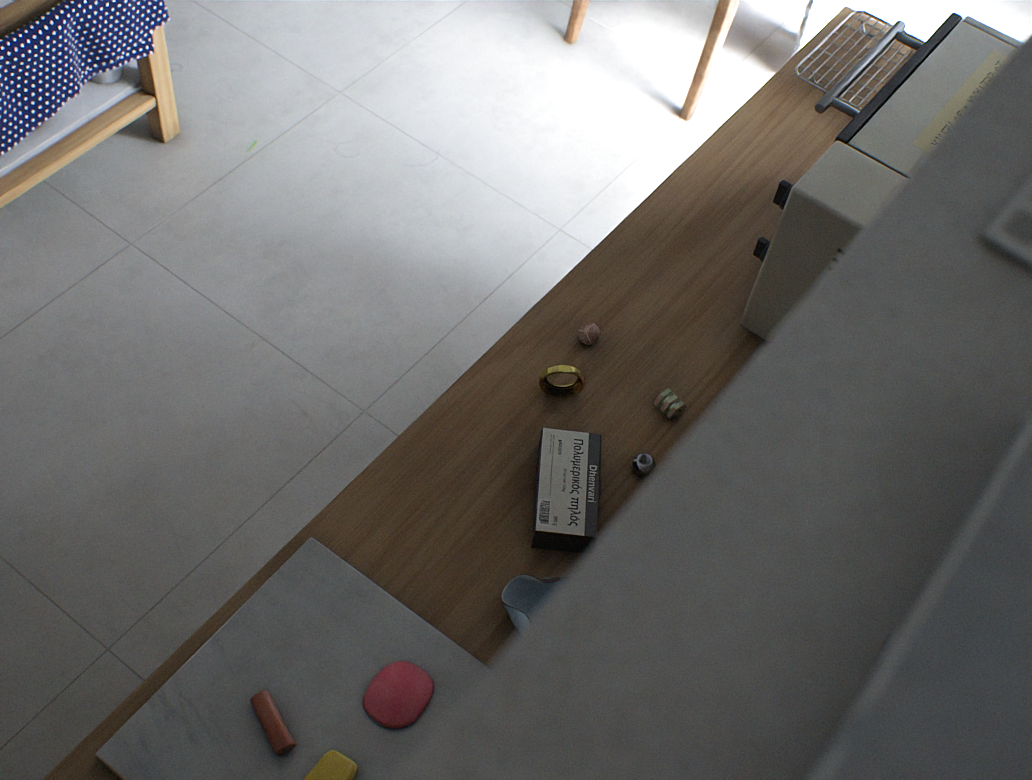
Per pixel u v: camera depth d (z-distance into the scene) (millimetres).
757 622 368
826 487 398
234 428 2205
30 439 2154
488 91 2779
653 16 2988
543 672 353
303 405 2247
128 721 1068
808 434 409
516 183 2621
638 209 1494
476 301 2425
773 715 352
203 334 2318
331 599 1151
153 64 2429
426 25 2890
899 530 391
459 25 2901
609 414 1316
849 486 399
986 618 325
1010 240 465
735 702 353
